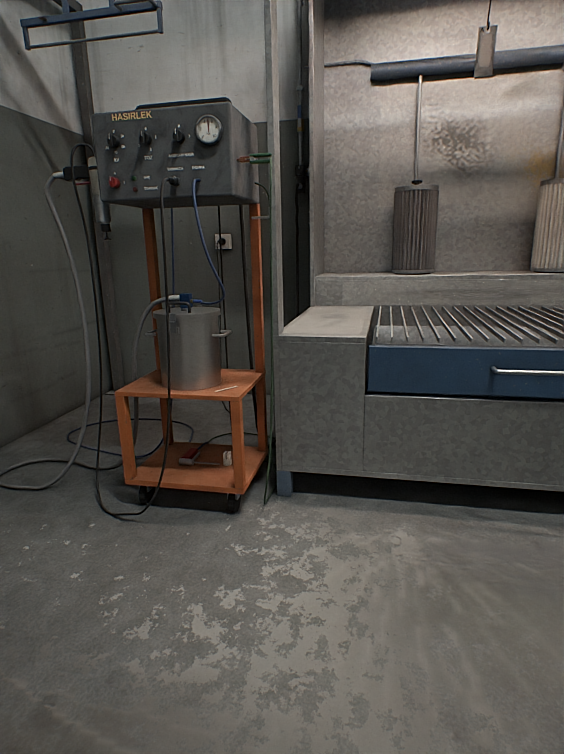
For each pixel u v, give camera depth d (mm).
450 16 2210
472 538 1442
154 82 2587
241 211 1683
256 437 2256
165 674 1002
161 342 1536
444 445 1541
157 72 2571
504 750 836
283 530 1505
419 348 1479
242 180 1423
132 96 2630
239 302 2804
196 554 1396
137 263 2875
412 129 2361
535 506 1609
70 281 2651
